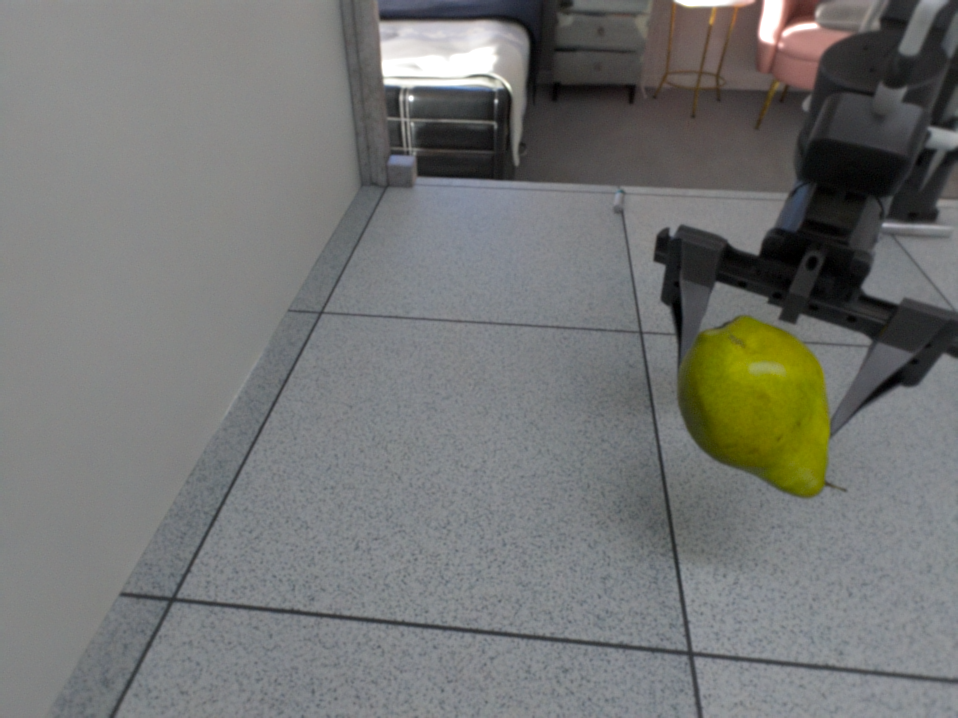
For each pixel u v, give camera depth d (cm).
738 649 31.5
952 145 38.1
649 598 33.7
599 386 46.8
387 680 30.4
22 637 27.4
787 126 317.9
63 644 29.9
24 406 26.7
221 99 41.1
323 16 58.4
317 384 47.1
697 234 37.6
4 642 26.5
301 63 53.9
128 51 31.8
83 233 29.5
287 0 50.3
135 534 35.0
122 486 33.6
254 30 45.0
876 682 30.3
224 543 36.4
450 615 33.0
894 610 33.1
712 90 364.3
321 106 59.4
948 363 48.7
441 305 55.0
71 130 28.3
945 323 31.6
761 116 310.9
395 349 50.3
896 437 42.7
